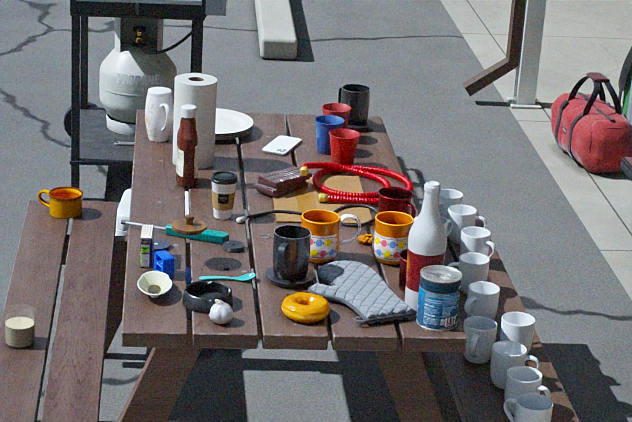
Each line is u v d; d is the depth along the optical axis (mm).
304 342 3327
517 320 3969
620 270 5618
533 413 3486
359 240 3799
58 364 3770
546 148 6832
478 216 4597
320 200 4023
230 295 3418
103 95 6189
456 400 3755
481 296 4057
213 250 3716
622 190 6392
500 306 4221
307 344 3329
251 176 4197
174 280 3544
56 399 3610
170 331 3302
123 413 3524
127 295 3456
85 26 6356
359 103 4568
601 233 5940
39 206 4706
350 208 4007
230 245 3721
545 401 3548
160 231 3807
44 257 4357
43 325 3962
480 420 3628
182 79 4181
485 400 3720
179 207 3960
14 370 3730
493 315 4089
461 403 3701
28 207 4694
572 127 6558
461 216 4572
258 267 3638
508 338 3911
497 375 3761
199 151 4208
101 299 4123
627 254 5761
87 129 6246
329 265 3601
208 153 4227
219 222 3881
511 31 7257
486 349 3874
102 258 4372
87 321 3997
